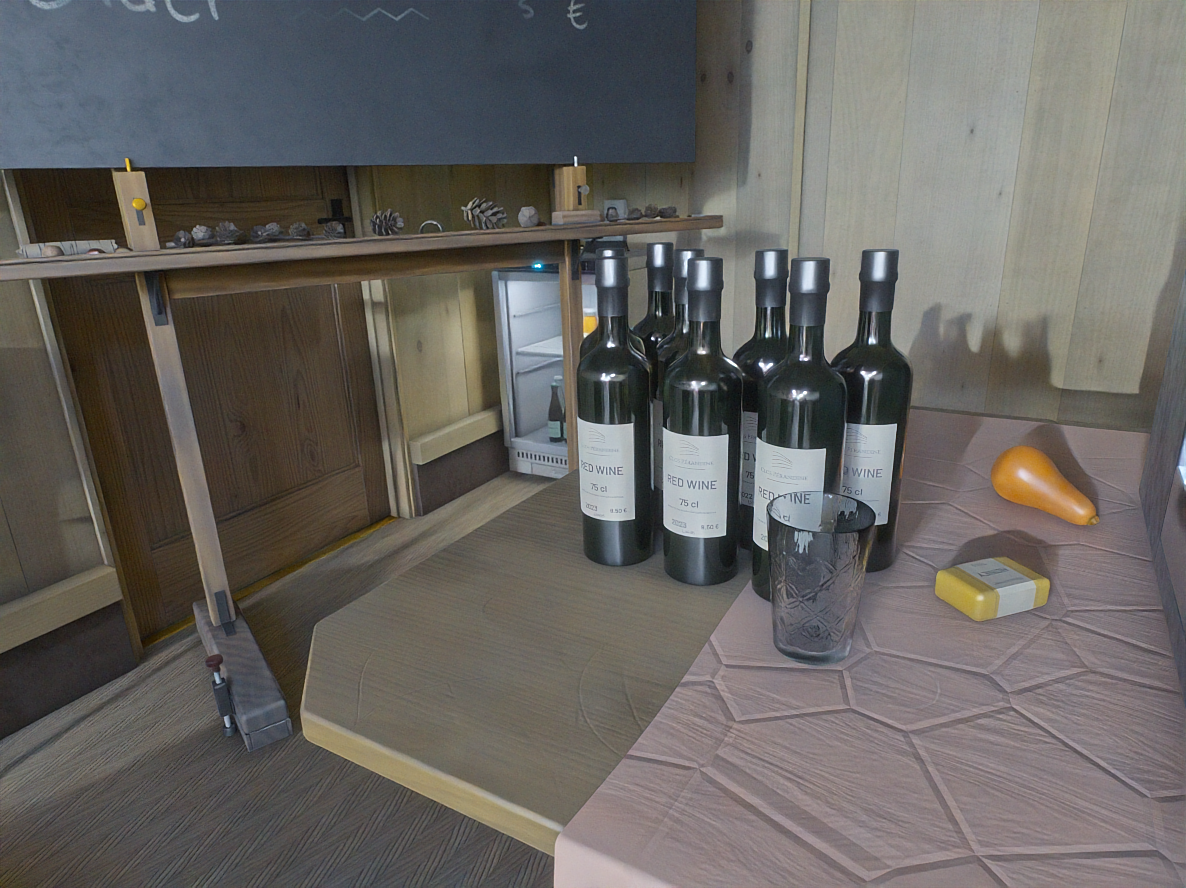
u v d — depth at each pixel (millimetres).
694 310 664
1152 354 2291
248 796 1462
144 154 1492
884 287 667
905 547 784
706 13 2648
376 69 1703
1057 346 2410
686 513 701
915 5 2335
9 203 1544
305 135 1651
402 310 2532
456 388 2824
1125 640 615
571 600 706
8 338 1578
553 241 2110
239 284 1675
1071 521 816
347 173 2353
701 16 2659
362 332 2496
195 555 2091
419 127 1790
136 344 1890
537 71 1928
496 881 1263
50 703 1717
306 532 2409
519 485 2973
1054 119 2244
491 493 2903
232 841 1360
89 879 1293
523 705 563
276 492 2305
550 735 531
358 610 701
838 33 2462
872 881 411
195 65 1505
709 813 459
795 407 619
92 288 1785
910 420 1198
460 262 1965
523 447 2963
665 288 867
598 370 705
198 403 2051
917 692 561
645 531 763
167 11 1458
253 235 1583
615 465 728
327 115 1667
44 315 1620
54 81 1387
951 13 2295
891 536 728
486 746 523
